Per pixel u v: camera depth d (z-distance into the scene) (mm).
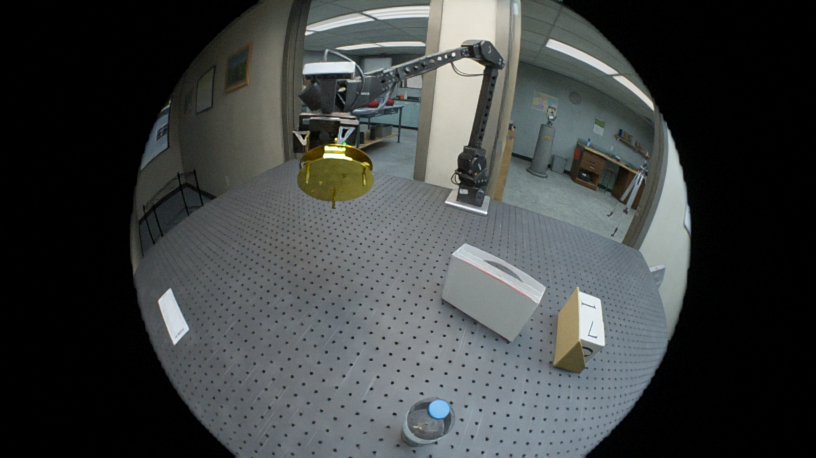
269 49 1102
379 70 425
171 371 202
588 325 337
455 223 765
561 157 4762
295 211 747
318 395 303
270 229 653
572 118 4181
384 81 447
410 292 514
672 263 758
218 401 227
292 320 416
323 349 377
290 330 396
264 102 1370
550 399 303
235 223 662
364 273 547
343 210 772
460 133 1057
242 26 976
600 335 314
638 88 1399
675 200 614
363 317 447
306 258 568
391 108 4231
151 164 1809
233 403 240
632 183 2479
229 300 419
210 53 1225
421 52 5347
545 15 1175
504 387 336
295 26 973
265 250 573
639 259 684
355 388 325
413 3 1740
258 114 1450
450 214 806
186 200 2509
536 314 474
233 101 1477
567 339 358
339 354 374
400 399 318
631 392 240
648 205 774
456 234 710
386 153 4319
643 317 429
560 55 2395
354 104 420
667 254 774
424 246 650
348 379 337
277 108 1359
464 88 931
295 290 480
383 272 556
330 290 494
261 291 460
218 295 422
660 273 785
